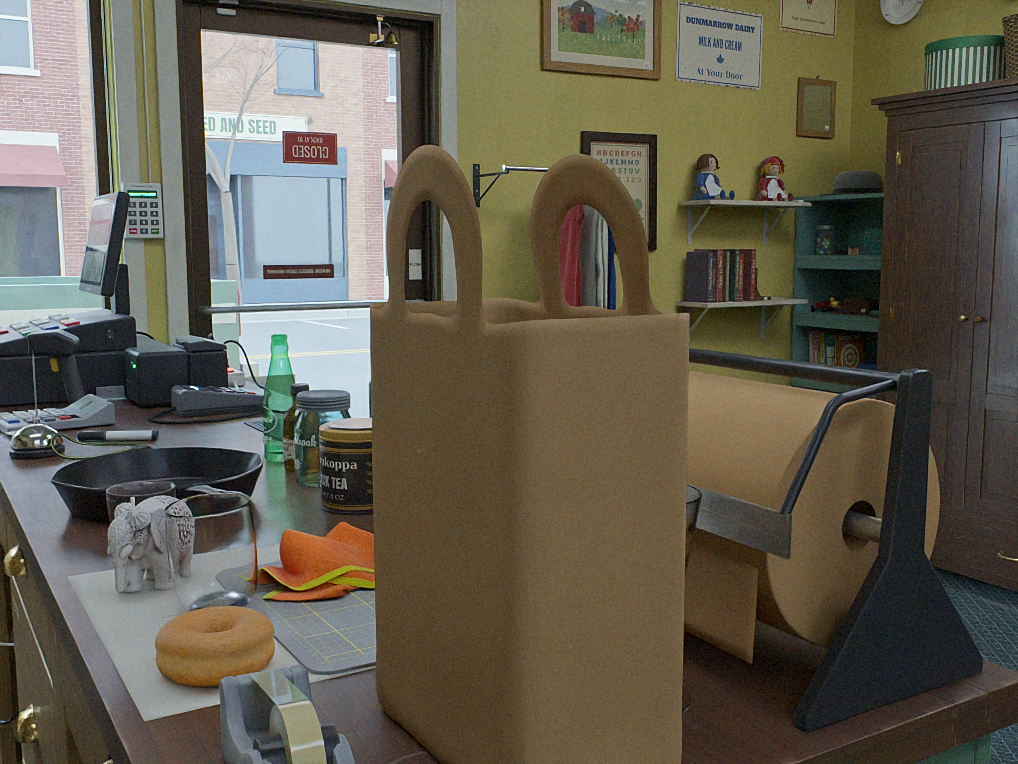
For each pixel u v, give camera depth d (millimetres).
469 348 599
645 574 616
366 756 687
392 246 679
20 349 2216
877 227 4658
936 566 3916
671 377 608
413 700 701
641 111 4154
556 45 3906
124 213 2304
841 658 728
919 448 748
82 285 2521
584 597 595
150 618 942
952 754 801
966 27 4238
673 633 631
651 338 599
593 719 609
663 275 4304
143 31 3147
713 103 4342
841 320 4458
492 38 3772
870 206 4683
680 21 4203
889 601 749
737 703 765
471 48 3733
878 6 4602
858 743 709
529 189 3923
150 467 1471
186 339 2246
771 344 4669
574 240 3659
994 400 3661
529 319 777
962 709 767
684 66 4239
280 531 1229
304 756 576
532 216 737
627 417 598
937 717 752
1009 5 4072
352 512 1301
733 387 868
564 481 578
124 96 3132
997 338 3637
